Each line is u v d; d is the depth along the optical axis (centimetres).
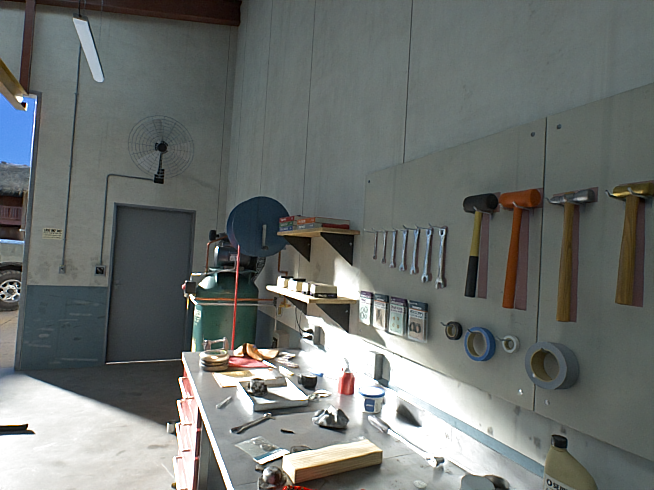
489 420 125.7
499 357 120.8
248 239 276.7
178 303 549.5
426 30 168.9
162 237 541.3
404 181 171.6
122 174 511.5
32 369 471.3
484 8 139.5
